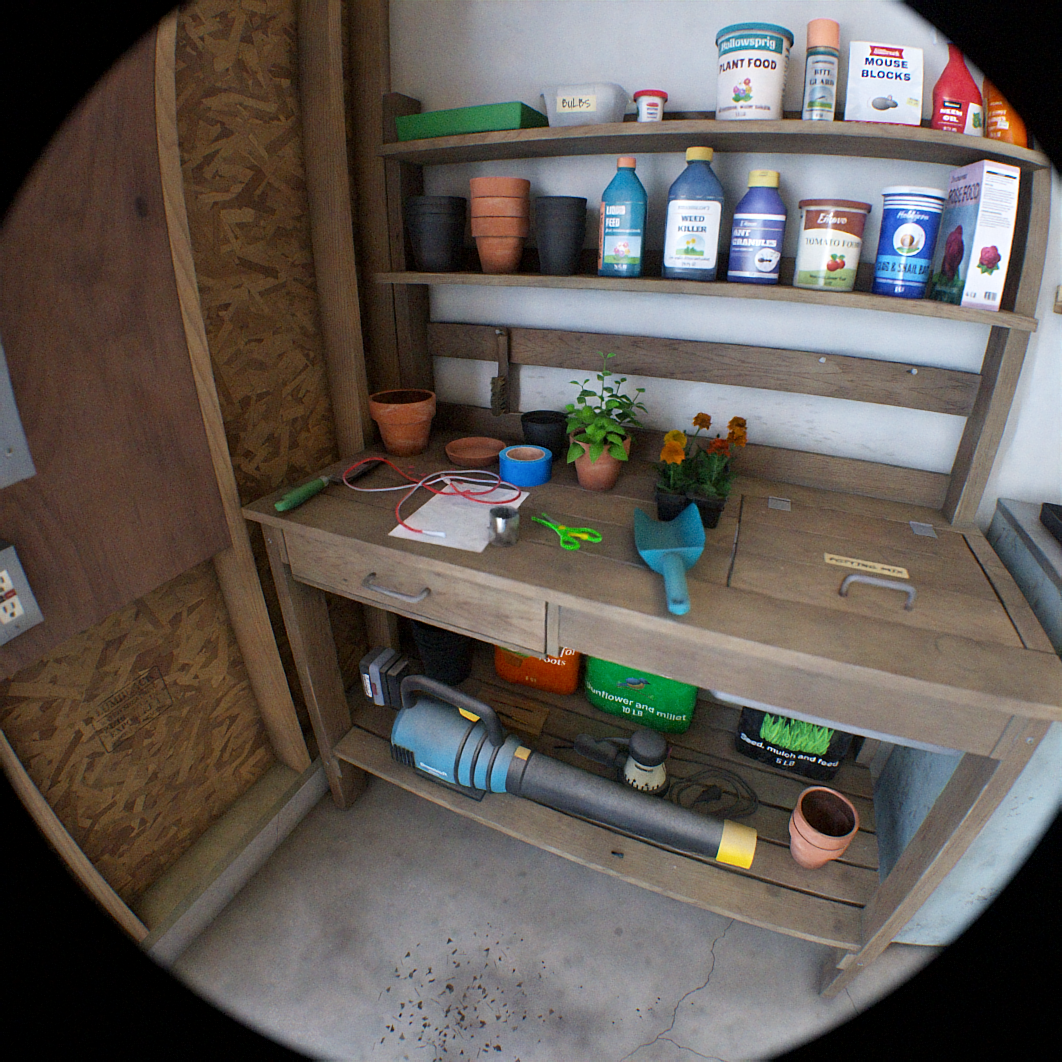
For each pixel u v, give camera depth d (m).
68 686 0.780
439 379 1.360
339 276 1.125
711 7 0.832
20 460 0.541
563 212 0.938
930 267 0.778
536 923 1.071
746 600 0.711
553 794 1.014
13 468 0.534
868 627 0.654
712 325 1.053
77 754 0.798
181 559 0.877
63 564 0.688
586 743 1.172
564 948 1.022
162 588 0.935
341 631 1.453
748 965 0.973
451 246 1.065
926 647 0.615
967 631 0.641
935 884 0.678
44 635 0.669
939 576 0.763
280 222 1.033
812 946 0.995
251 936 0.994
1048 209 0.674
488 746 1.068
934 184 0.808
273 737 1.233
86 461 0.701
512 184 0.958
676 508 0.900
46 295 0.603
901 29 0.723
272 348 1.083
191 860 1.016
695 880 0.948
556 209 0.936
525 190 0.983
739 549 0.838
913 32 0.716
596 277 0.915
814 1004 0.874
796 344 1.003
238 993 0.869
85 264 0.643
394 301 1.288
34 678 0.723
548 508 0.961
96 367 0.691
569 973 0.975
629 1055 0.822
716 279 0.996
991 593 0.718
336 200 1.057
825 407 1.024
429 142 0.957
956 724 0.584
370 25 1.036
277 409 1.126
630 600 0.708
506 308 1.214
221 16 0.780
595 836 1.037
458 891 1.132
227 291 0.957
